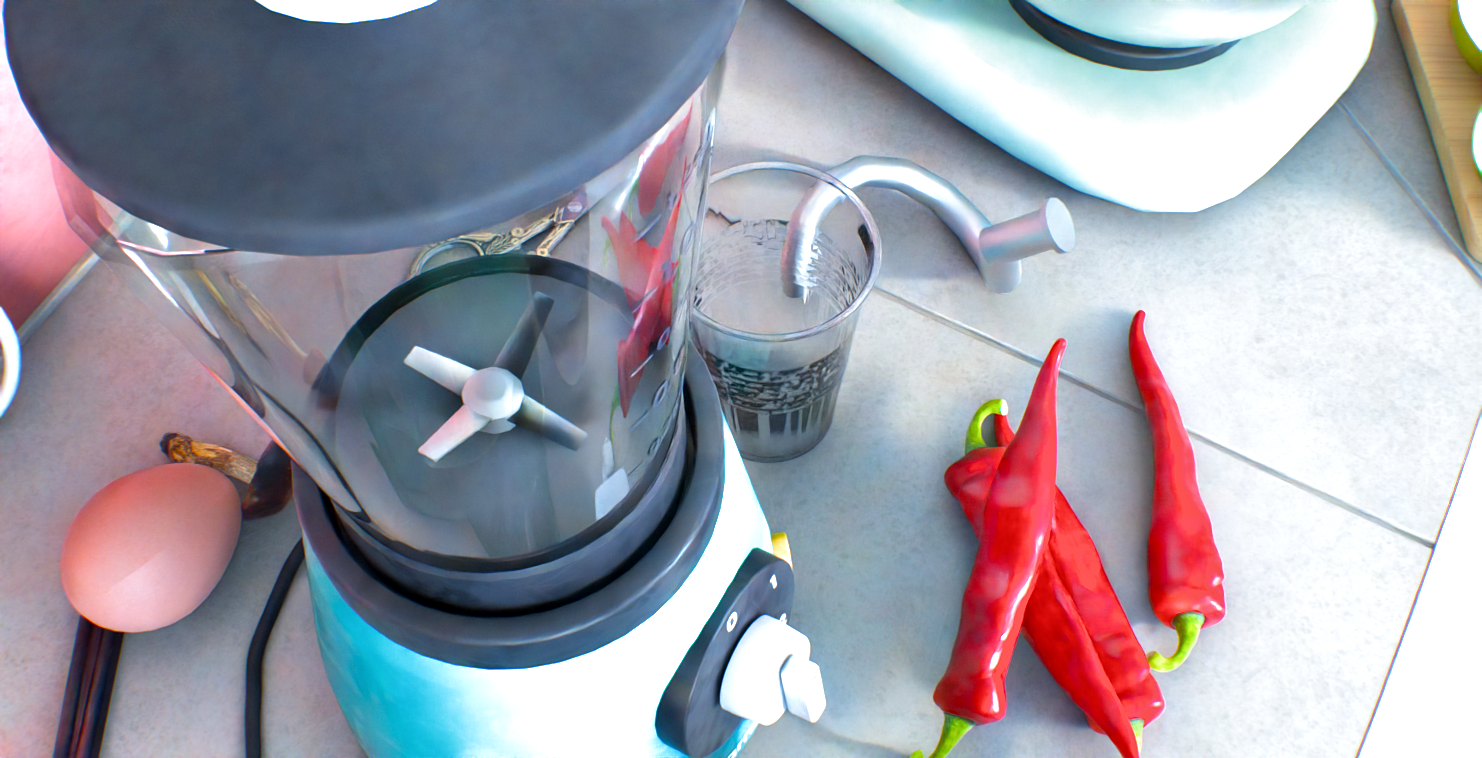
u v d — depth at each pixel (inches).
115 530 23.00
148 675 24.23
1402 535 25.18
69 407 26.82
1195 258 28.08
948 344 27.22
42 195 26.61
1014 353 27.21
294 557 24.96
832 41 30.90
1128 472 25.87
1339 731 23.45
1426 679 49.04
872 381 26.86
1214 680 23.95
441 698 19.00
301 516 18.64
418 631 17.88
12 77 24.77
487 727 19.32
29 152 25.87
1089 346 27.14
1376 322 27.31
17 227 26.36
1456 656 47.40
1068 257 28.13
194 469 24.33
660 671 19.47
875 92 30.20
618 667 18.86
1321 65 28.52
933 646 24.36
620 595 18.06
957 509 25.58
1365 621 24.39
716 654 19.90
